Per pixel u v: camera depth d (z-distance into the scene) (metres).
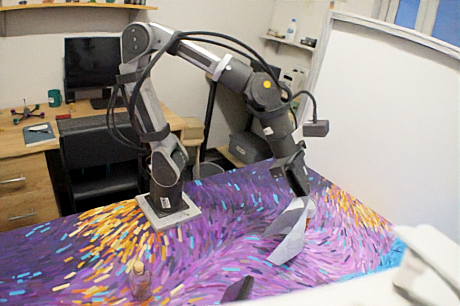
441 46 0.500
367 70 0.719
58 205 1.310
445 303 0.098
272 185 0.826
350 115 0.802
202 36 1.825
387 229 0.705
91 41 1.238
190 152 2.363
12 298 0.327
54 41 1.240
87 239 0.504
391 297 0.123
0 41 1.027
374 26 0.637
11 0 0.950
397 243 0.650
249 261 0.542
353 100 0.782
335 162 0.883
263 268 0.530
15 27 1.047
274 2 2.023
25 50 1.154
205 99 2.156
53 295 0.368
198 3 1.658
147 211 0.601
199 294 0.449
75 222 0.536
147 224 0.585
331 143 0.883
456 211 0.553
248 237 0.608
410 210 0.678
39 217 1.118
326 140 0.897
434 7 1.116
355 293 0.130
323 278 0.521
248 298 0.406
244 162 2.211
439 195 0.596
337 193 0.848
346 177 0.856
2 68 1.109
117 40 1.326
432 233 0.168
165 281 0.461
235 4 1.828
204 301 0.438
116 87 0.474
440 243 0.152
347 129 0.822
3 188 0.929
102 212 0.585
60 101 1.353
